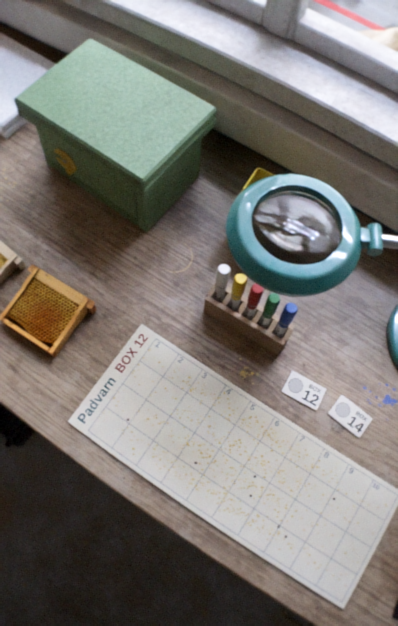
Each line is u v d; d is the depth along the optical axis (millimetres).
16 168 931
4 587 1405
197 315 832
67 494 1527
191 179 915
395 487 737
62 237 877
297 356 813
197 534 700
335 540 701
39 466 1555
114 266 860
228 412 769
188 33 814
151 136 756
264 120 838
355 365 812
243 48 805
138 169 731
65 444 740
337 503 723
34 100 777
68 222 890
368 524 712
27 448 1575
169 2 846
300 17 786
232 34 818
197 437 752
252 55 800
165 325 823
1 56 996
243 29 825
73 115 767
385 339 832
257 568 685
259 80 801
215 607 1418
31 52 1003
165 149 748
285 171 956
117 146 746
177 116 775
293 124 828
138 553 1470
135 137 754
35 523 1486
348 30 841
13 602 1389
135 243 879
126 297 839
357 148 813
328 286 552
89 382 780
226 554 691
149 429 753
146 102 784
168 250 877
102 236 881
